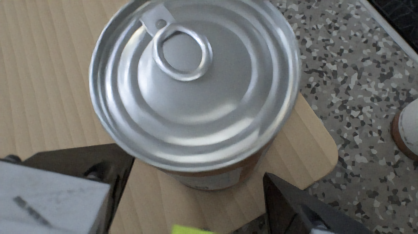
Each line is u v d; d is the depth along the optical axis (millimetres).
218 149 102
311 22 253
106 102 110
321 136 208
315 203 141
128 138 105
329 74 239
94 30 242
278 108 105
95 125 219
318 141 207
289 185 159
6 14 251
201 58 112
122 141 102
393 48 243
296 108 214
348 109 230
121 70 113
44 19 248
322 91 236
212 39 114
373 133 224
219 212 197
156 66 112
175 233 77
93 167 117
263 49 112
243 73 109
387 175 215
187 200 200
